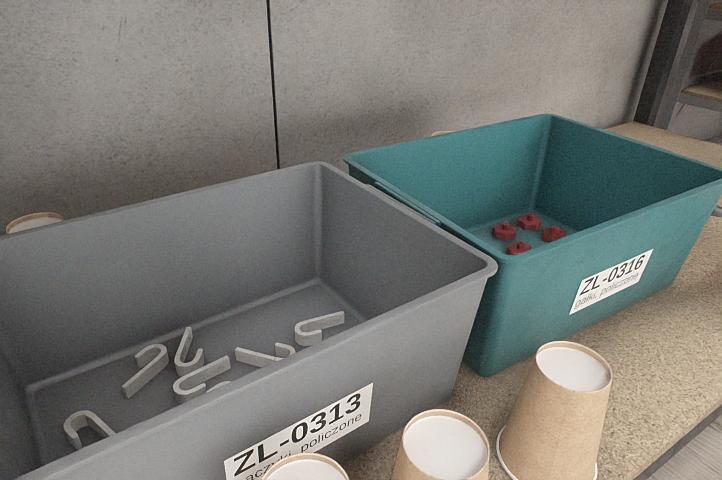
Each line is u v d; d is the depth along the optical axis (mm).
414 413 506
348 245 641
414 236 534
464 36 991
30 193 693
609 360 599
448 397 534
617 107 1393
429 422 386
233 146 825
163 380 555
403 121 999
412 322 420
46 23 622
